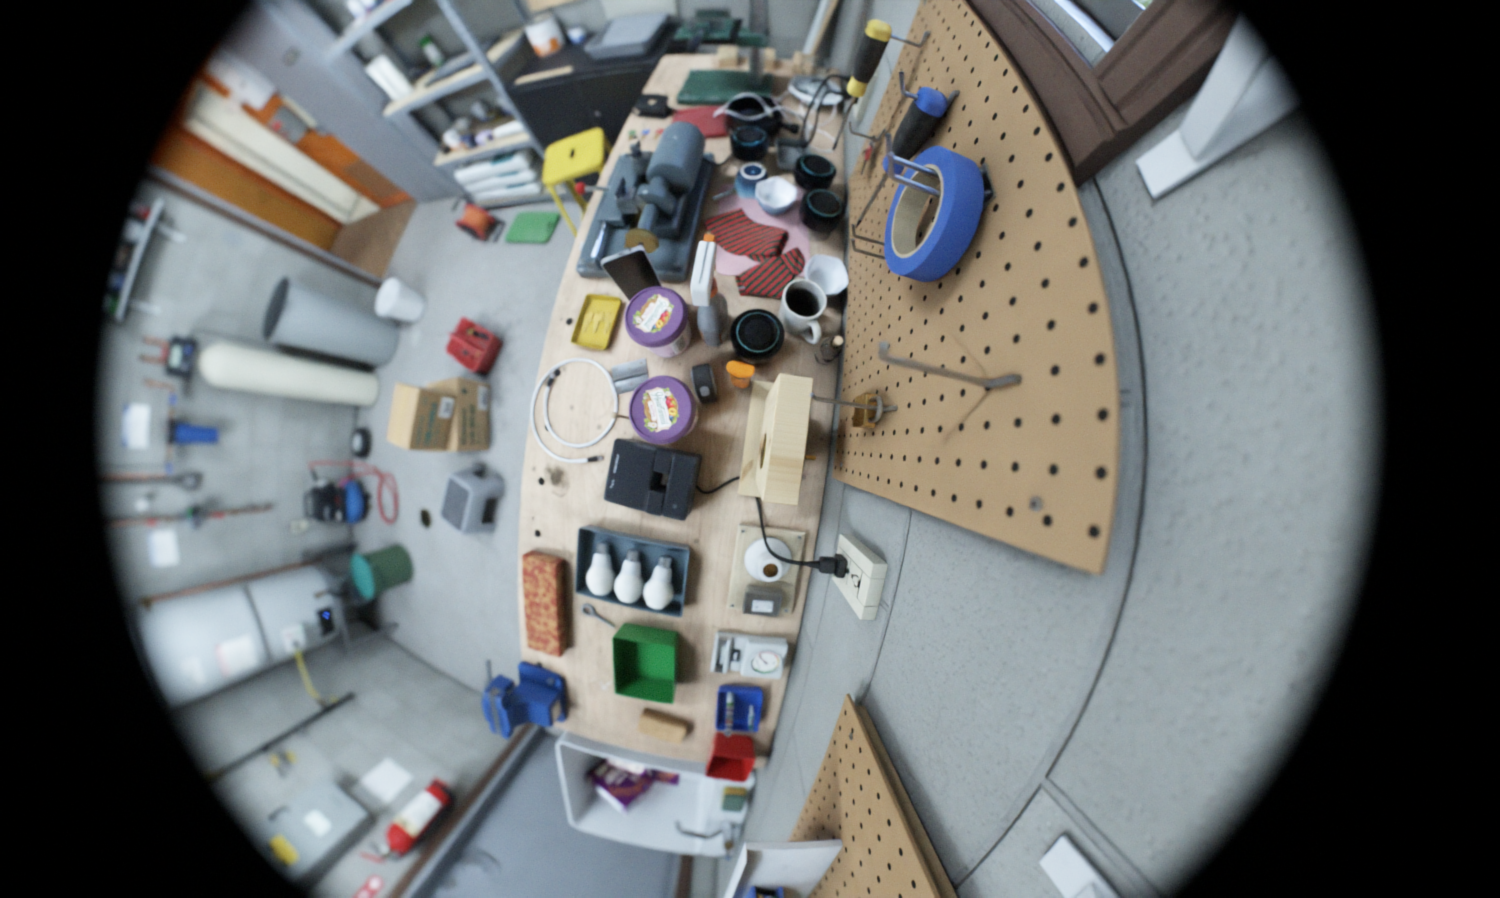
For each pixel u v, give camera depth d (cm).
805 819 21.6
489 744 99.3
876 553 32.0
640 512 56.3
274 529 77.6
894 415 28.9
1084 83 6.0
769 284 58.9
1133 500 7.4
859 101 44.7
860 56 21.6
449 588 139.2
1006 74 10.2
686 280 60.1
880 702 22.1
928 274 20.3
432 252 158.3
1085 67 5.5
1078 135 7.6
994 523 13.9
